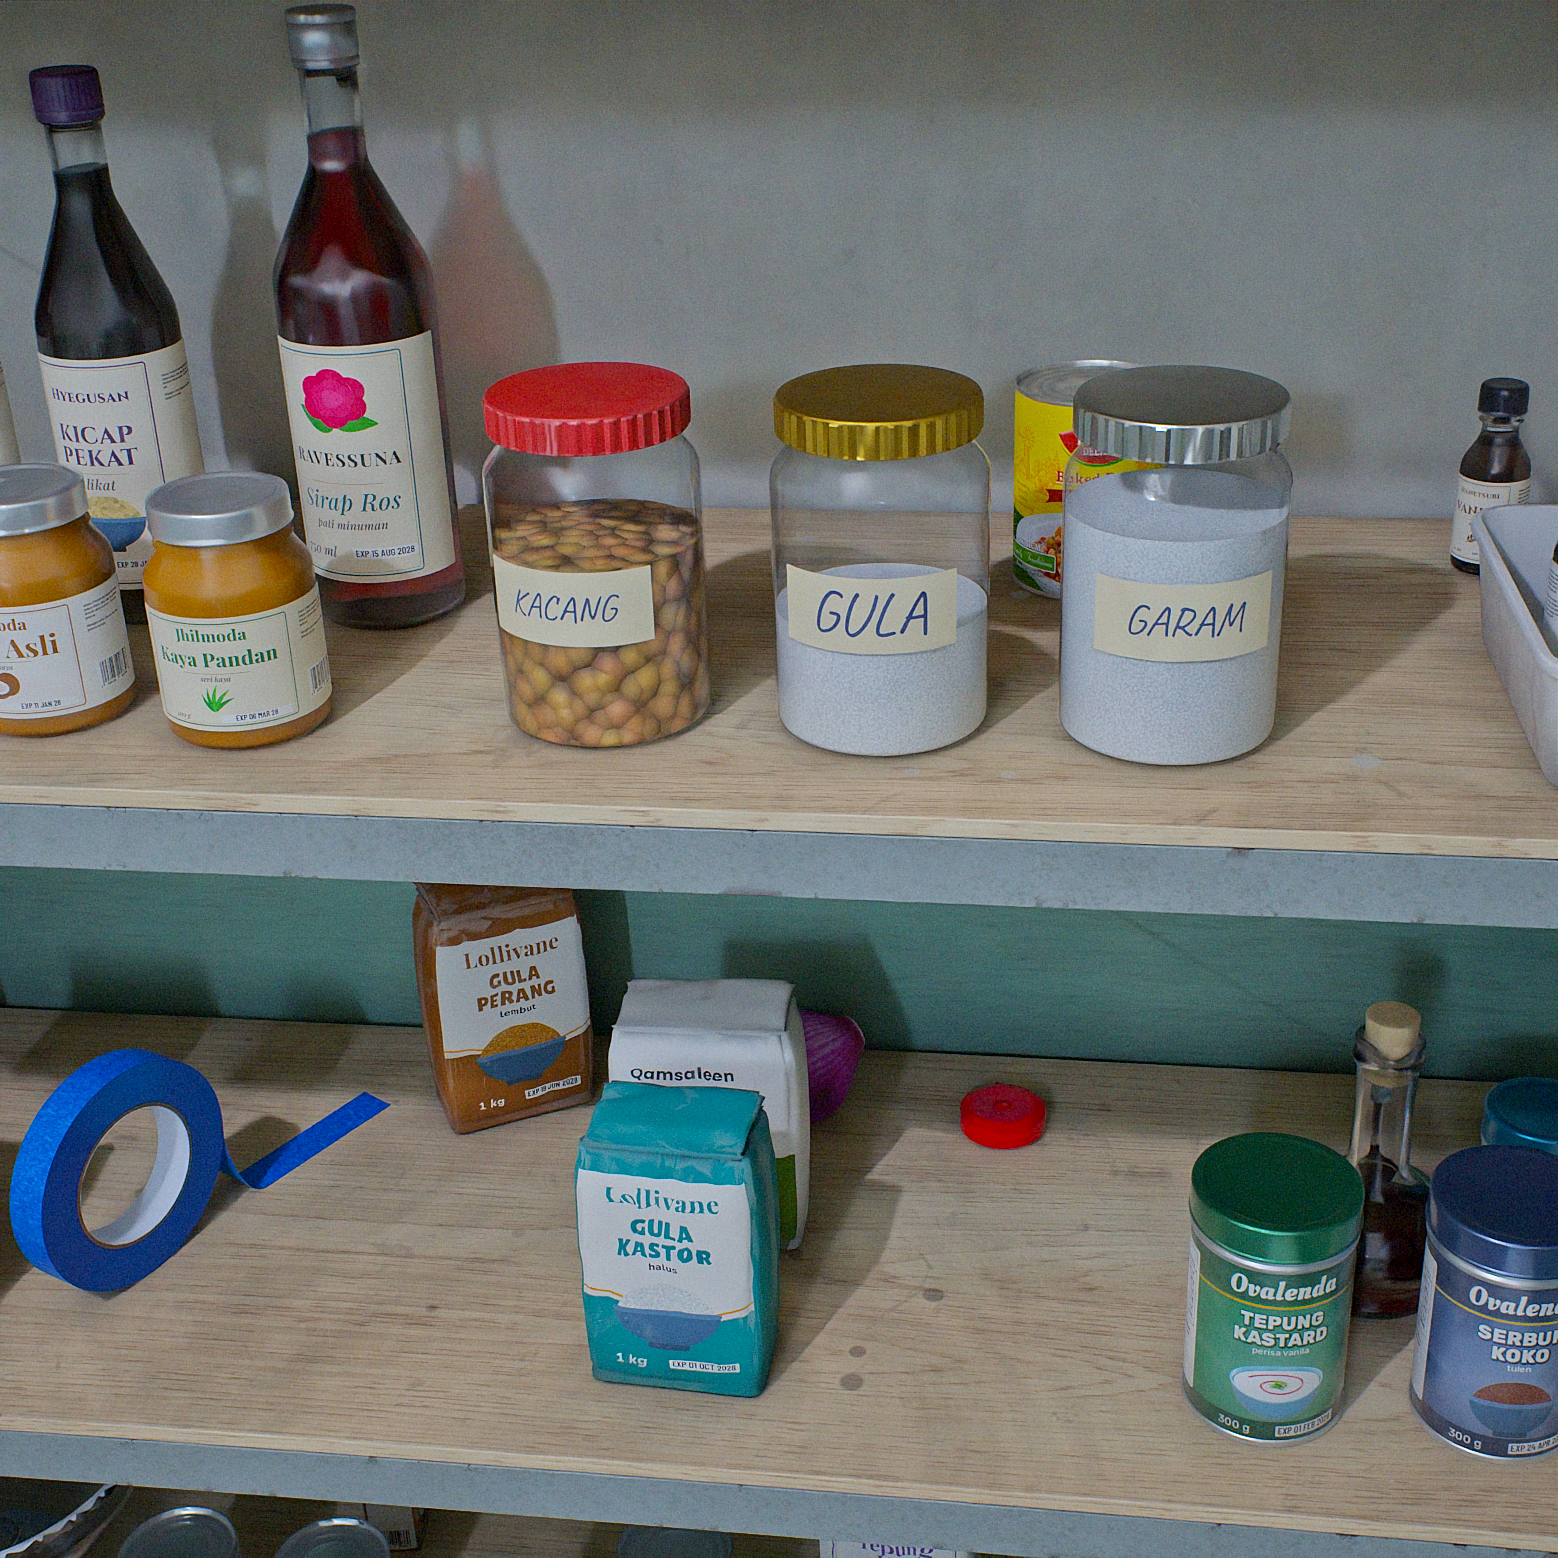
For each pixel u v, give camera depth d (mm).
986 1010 1388
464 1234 1247
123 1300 1207
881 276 1193
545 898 1286
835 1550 1409
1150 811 902
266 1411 1125
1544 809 892
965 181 1165
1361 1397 1108
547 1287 1204
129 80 1204
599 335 1230
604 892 1389
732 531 1217
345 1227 1257
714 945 1395
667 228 1198
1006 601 1112
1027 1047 1396
